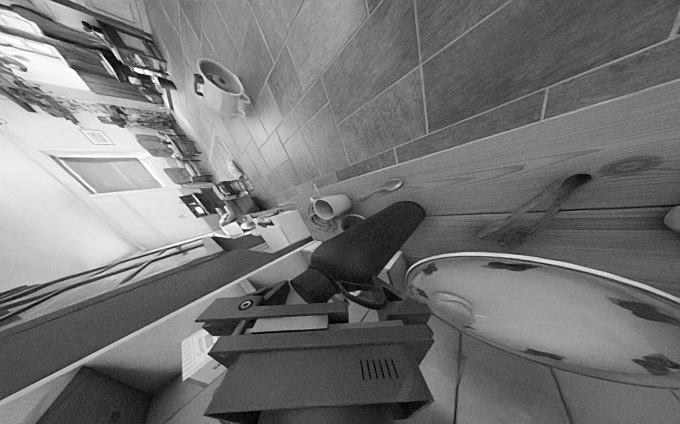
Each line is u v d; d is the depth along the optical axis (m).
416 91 0.784
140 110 3.491
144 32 2.151
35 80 2.381
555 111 0.577
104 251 2.703
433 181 0.256
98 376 0.266
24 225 1.815
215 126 2.503
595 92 0.514
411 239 0.350
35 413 0.195
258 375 0.056
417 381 0.052
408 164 0.266
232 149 2.588
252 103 1.623
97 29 1.923
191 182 4.554
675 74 0.433
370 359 0.059
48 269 1.669
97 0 1.714
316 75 1.051
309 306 0.082
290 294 0.551
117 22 1.987
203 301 0.377
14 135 2.872
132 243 3.846
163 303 0.405
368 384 0.052
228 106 1.573
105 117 3.501
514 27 0.538
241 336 0.068
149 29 2.052
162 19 1.789
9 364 0.271
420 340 0.063
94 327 0.331
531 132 0.169
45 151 3.114
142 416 0.276
